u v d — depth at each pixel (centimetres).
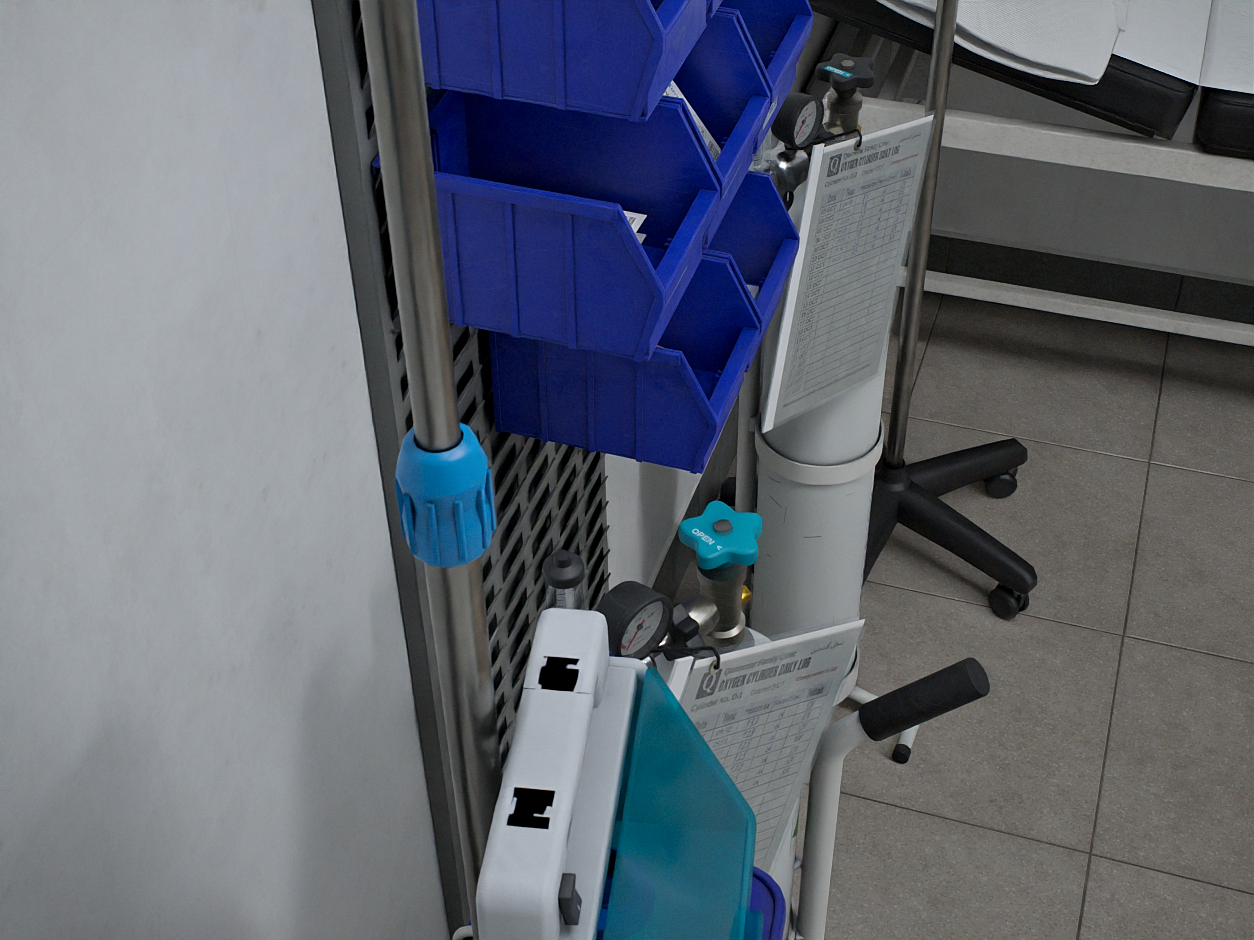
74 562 94.3
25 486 88.5
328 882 140.7
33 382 87.3
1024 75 210.7
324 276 117.5
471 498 70.4
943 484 252.0
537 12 104.3
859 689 228.8
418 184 61.0
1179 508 261.4
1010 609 241.3
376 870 151.2
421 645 146.4
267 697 122.1
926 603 247.0
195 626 109.5
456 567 73.2
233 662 115.7
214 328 104.2
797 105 163.4
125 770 104.4
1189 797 220.0
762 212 159.8
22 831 94.7
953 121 220.0
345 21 108.5
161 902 112.5
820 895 145.3
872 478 204.5
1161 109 207.7
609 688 87.8
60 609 93.9
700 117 138.2
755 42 148.8
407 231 62.2
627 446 145.6
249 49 101.6
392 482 134.2
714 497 262.4
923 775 223.3
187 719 110.9
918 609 246.1
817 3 213.6
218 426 107.1
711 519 121.0
